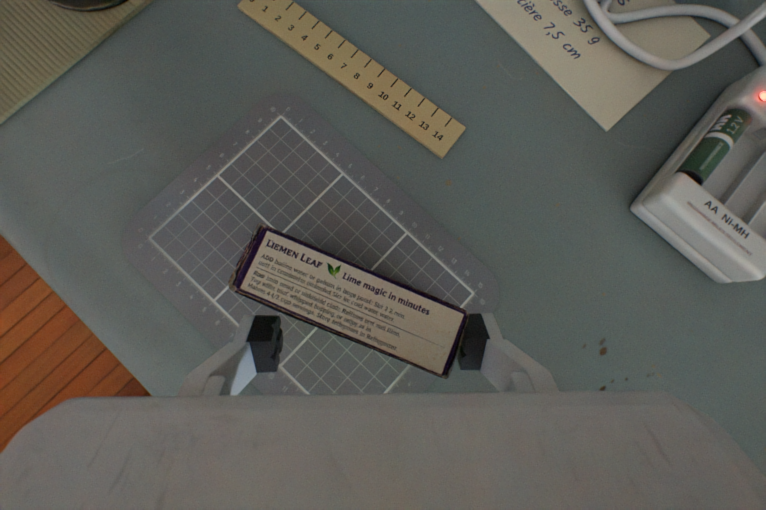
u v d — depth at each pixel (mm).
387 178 231
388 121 239
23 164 224
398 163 235
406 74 244
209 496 98
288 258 149
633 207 232
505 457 106
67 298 216
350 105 239
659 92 251
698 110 250
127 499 97
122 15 237
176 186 224
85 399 121
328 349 214
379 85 239
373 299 148
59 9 236
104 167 226
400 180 234
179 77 237
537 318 225
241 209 224
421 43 248
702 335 228
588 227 235
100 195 224
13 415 972
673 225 220
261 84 239
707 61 256
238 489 99
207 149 228
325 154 231
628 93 248
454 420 114
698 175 215
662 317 228
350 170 231
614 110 246
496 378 155
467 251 227
